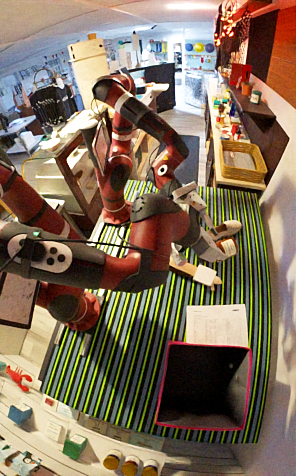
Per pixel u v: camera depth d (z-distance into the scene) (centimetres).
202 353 65.2
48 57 459.5
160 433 46.6
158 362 66.3
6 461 22.2
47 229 48.0
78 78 151.0
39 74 458.5
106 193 93.3
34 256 24.2
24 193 39.0
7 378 83.7
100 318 80.6
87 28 193.3
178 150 61.0
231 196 117.2
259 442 39.6
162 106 409.0
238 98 117.4
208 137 269.9
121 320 79.3
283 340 62.0
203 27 311.9
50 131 451.0
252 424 42.4
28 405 55.4
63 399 57.0
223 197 117.3
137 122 59.5
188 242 42.4
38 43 194.6
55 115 311.8
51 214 48.2
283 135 87.7
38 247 24.8
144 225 33.3
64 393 58.9
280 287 78.9
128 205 116.3
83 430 49.6
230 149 141.4
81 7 87.4
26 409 51.2
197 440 42.6
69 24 136.5
